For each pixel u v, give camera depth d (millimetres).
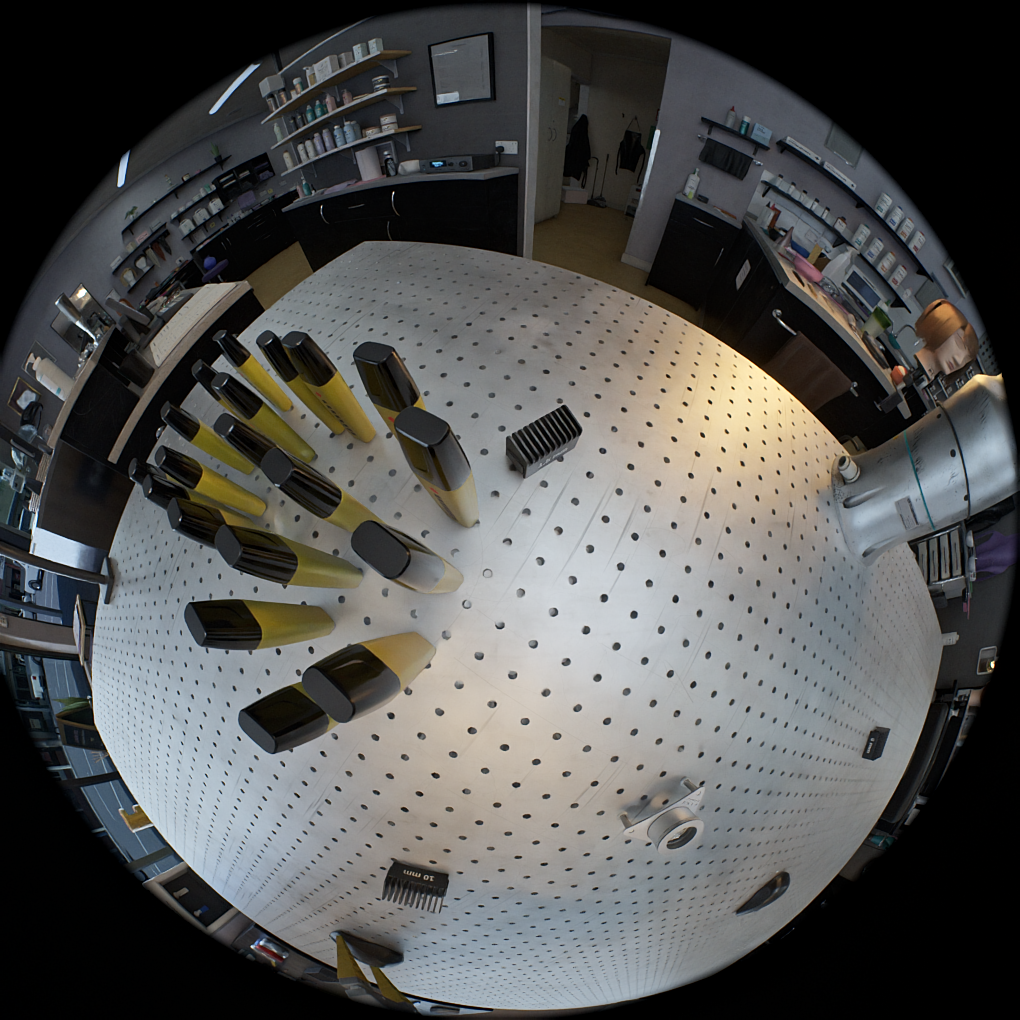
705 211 827
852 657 140
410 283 298
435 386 238
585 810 133
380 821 129
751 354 672
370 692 80
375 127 453
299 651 173
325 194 834
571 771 146
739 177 508
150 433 379
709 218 849
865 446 1100
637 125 971
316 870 92
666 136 521
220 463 226
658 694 161
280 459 94
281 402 225
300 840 108
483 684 168
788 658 156
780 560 184
